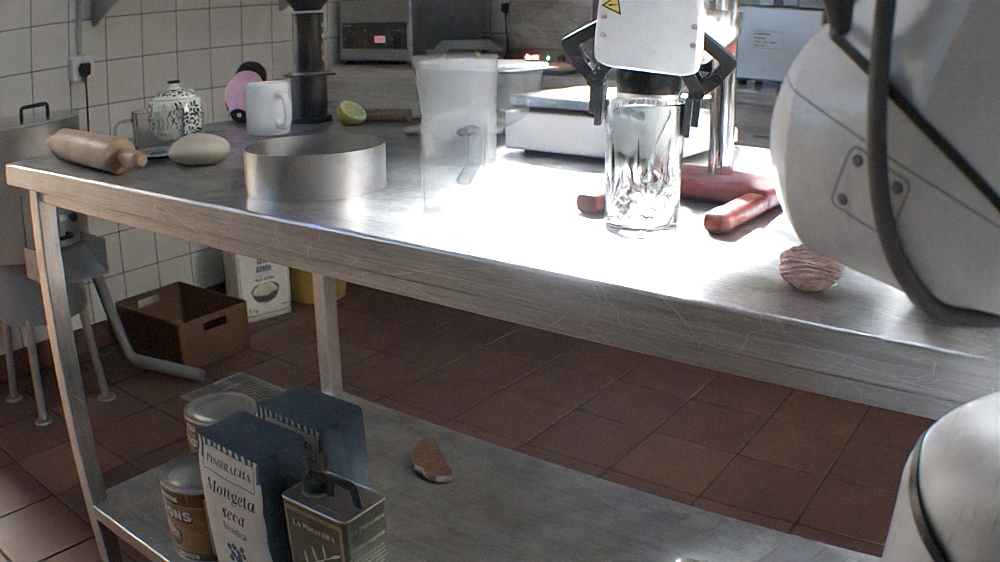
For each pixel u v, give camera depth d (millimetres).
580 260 783
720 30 873
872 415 2426
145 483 1687
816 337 626
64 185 1245
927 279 279
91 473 1574
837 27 265
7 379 2590
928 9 245
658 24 768
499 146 1403
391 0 3358
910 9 253
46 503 1909
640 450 2277
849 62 277
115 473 2088
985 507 263
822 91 285
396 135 1530
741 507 1991
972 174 244
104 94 2750
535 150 1310
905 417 2400
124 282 2959
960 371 564
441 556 1495
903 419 2389
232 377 2718
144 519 1555
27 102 2498
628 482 2120
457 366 2822
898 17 258
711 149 1047
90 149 1239
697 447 2286
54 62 2553
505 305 845
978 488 268
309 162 1004
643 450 2277
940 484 286
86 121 2710
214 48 3103
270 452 1251
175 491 1396
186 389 2611
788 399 2555
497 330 3134
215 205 1012
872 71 254
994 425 286
